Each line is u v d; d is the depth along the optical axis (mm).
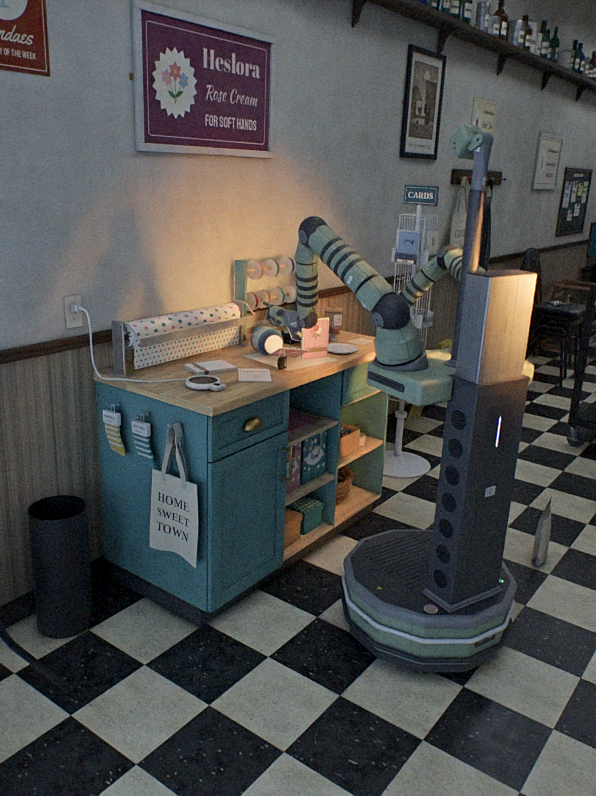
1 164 2216
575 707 2334
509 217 5781
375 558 2679
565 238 7135
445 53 4342
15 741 2105
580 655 2590
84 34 2351
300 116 3348
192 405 2379
